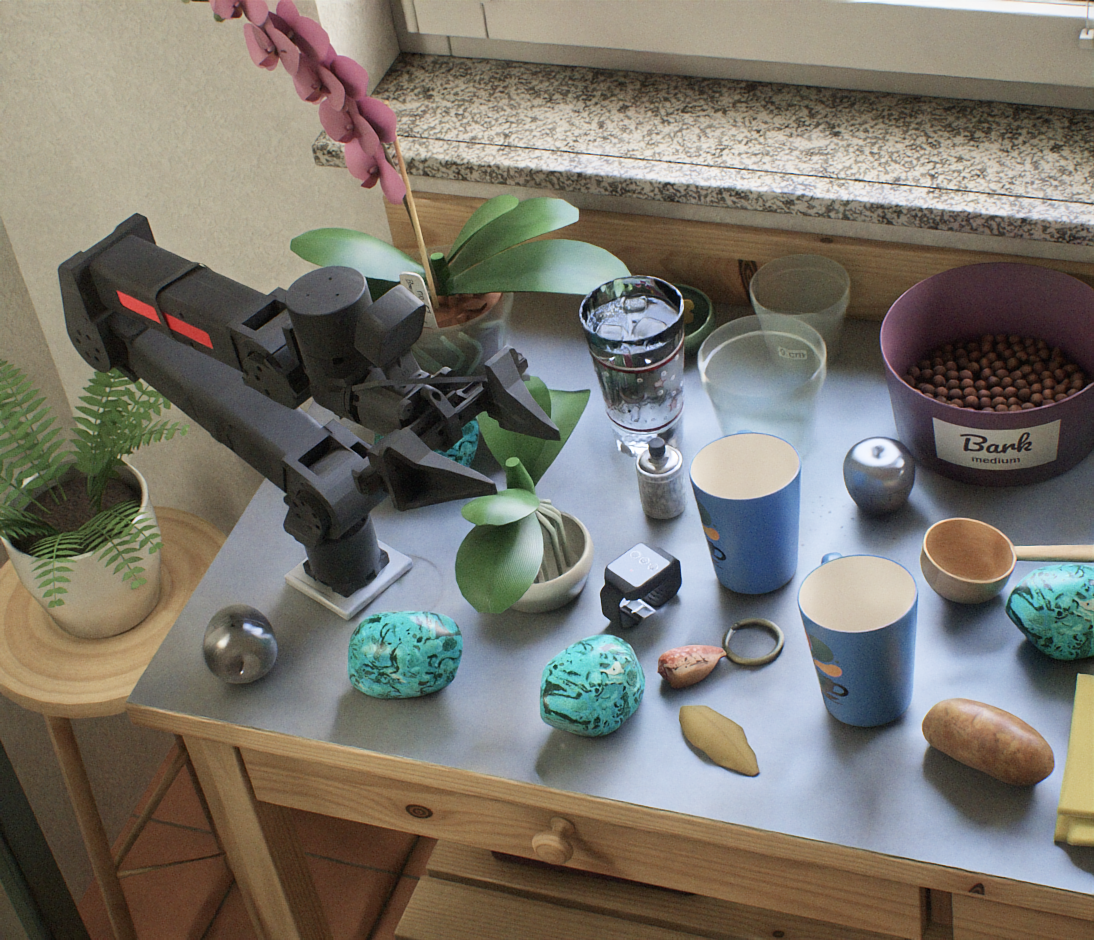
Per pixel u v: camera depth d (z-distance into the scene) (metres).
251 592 1.953
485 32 2.207
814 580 1.732
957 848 1.652
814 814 1.693
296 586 1.943
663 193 2.073
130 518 2.099
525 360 1.710
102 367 1.954
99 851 2.470
